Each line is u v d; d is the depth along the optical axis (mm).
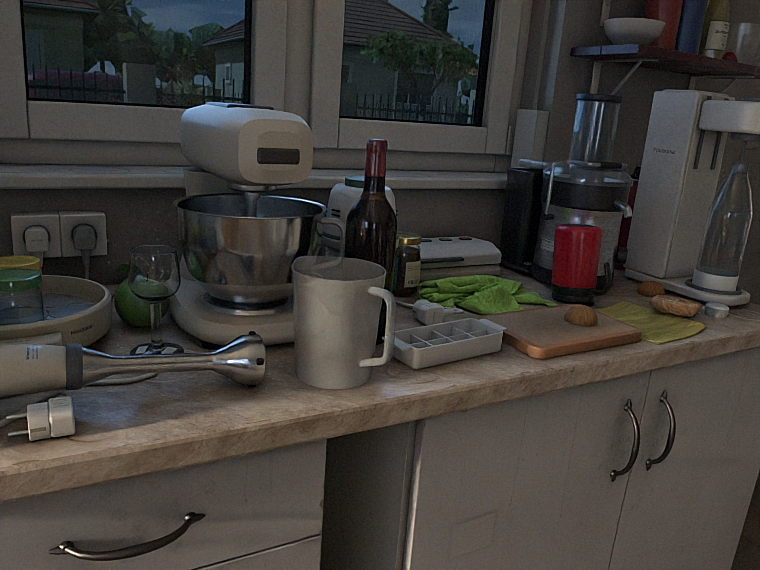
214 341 862
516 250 1601
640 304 1258
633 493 1128
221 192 1038
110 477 619
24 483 579
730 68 1493
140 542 677
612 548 1152
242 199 1034
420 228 1438
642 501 1151
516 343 961
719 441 1229
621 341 1008
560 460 995
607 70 1579
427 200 1426
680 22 1530
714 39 1578
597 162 1280
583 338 977
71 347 667
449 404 814
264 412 712
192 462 658
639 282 1437
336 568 1109
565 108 1547
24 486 580
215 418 690
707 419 1182
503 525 972
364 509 988
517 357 931
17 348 644
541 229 1346
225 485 709
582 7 1485
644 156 1383
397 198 1386
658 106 1341
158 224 1154
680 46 1541
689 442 1173
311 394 764
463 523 925
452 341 912
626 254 1325
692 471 1210
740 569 1838
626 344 1021
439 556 920
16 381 630
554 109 1531
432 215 1444
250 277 869
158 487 669
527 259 1513
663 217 1353
